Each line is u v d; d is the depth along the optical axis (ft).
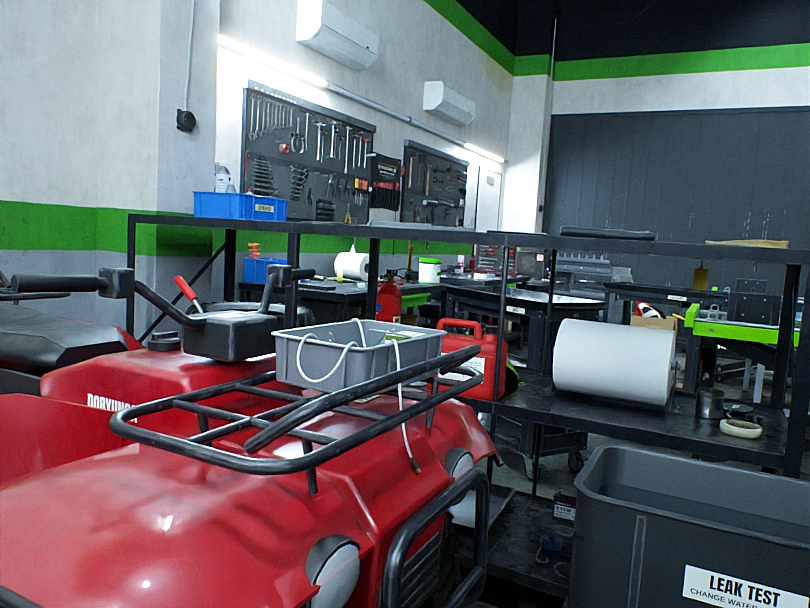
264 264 12.758
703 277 7.333
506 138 27.576
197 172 10.190
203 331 4.173
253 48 12.989
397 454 3.897
